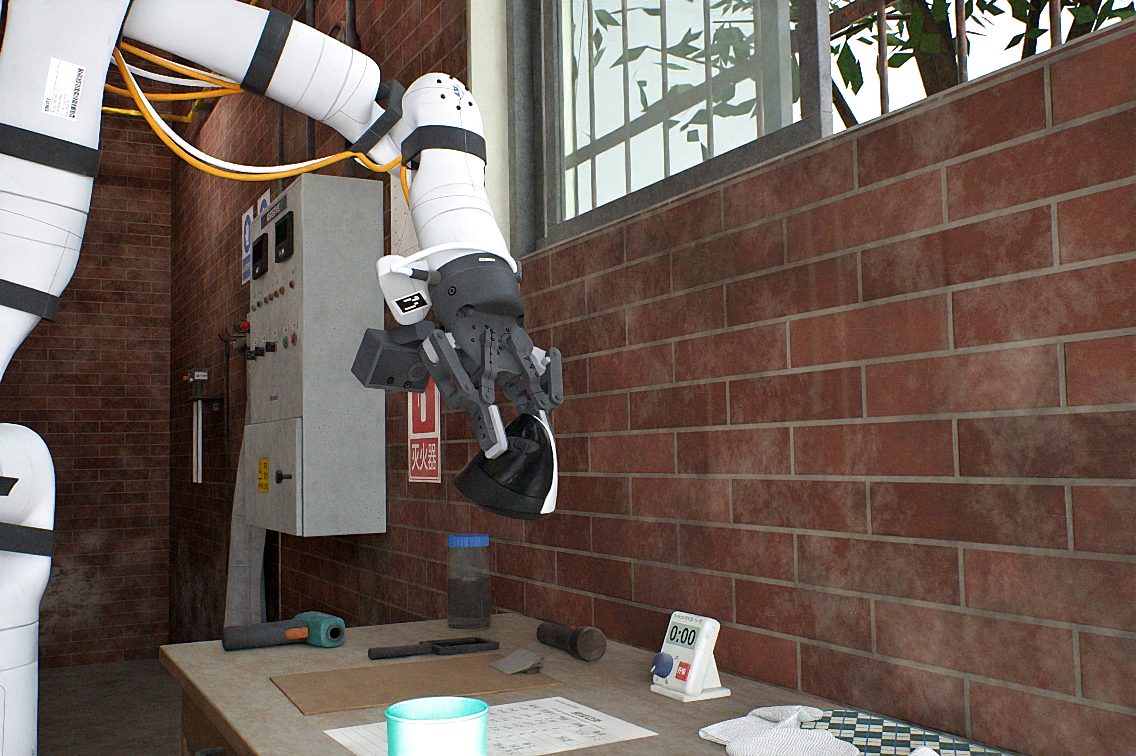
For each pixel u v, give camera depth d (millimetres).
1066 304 967
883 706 1158
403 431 2532
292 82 924
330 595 3058
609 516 1679
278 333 2794
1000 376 1029
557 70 2079
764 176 1351
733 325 1403
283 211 2765
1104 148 936
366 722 1164
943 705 1085
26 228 816
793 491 1293
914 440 1124
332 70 931
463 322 887
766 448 1340
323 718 1186
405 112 976
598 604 1705
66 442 5678
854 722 1113
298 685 1344
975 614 1051
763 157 1500
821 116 1398
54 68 815
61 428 5671
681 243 1513
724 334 1420
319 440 2573
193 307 5267
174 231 5873
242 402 4188
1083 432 950
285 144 3620
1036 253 996
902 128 1146
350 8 2777
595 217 1920
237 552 3719
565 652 1550
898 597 1141
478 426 855
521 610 1953
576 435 1778
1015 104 1019
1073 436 959
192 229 5329
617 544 1656
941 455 1092
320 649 1614
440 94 967
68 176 833
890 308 1157
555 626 1585
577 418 1776
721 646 1416
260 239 2946
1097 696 934
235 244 4358
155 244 5950
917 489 1120
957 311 1076
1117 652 918
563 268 1828
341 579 2964
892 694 1146
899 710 1137
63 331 5708
